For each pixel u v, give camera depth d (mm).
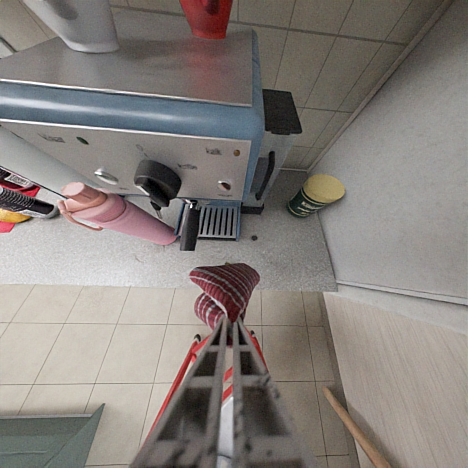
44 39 221
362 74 248
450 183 171
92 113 64
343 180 343
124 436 738
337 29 202
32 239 323
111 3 188
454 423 429
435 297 184
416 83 211
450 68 178
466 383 413
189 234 171
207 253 338
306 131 356
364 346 723
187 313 1007
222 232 310
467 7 167
